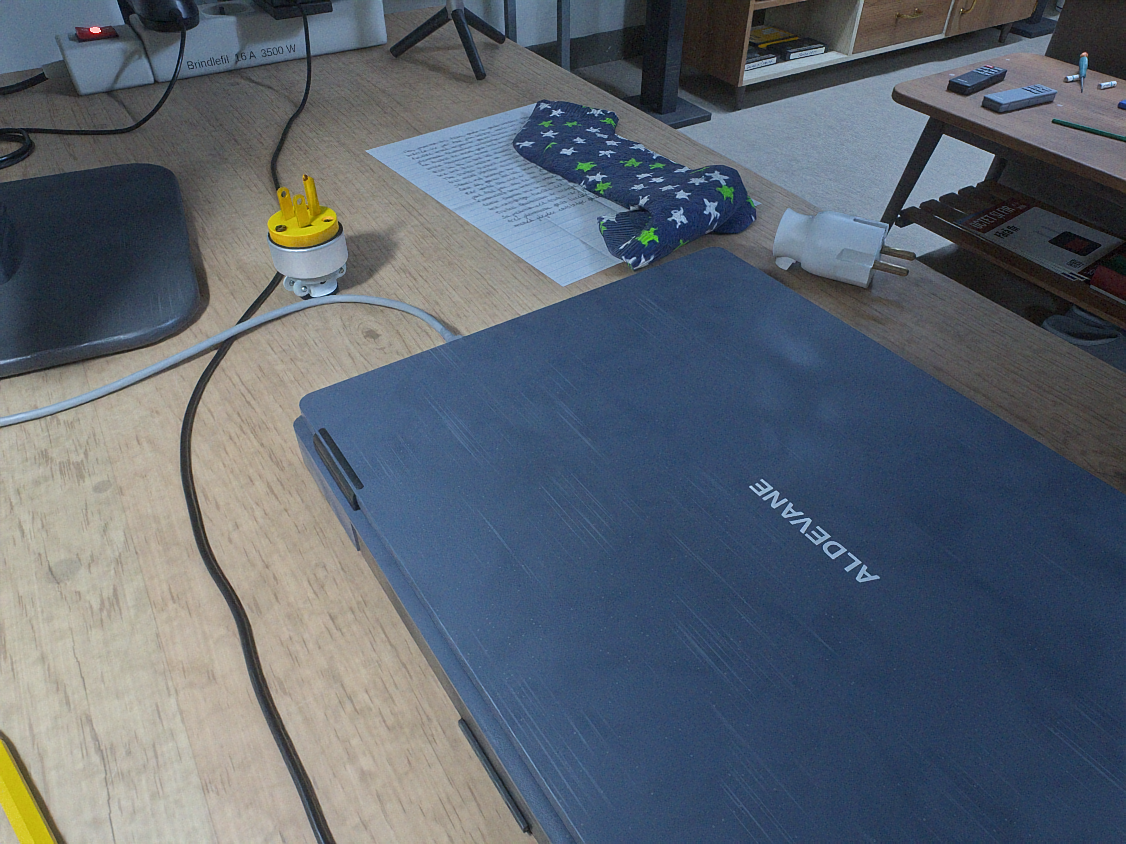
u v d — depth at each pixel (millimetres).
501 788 239
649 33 2466
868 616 253
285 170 570
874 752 220
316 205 423
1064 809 209
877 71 2943
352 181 557
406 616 274
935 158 2370
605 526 281
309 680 271
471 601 257
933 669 239
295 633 285
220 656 278
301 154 591
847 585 262
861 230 436
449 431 317
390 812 238
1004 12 3020
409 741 255
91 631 285
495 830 235
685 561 269
